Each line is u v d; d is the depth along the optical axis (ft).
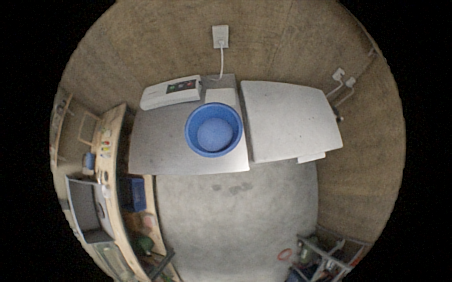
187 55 1.476
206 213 3.727
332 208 2.642
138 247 1.996
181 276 2.390
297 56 1.472
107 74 1.032
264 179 4.113
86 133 1.473
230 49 1.474
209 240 3.361
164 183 4.011
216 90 1.826
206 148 1.590
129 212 2.565
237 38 1.255
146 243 2.192
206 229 3.520
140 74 1.529
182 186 4.009
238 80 2.273
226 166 1.534
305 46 1.178
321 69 1.613
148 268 1.624
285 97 1.887
